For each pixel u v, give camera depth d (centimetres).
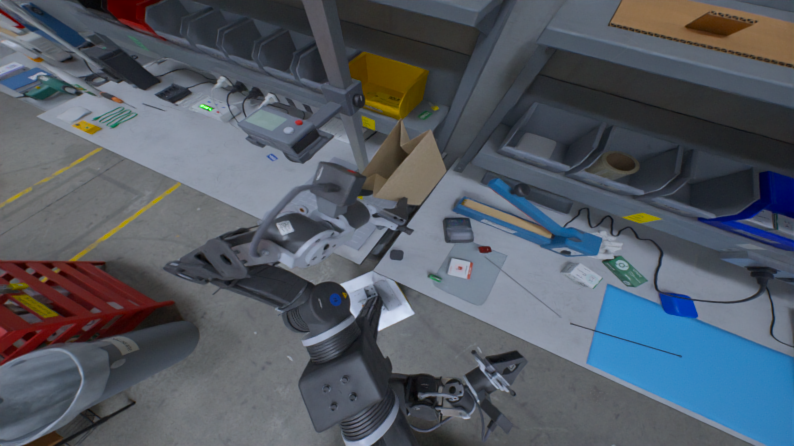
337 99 38.4
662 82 38.1
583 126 50.4
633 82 39.8
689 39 22.3
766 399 53.7
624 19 23.8
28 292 116.8
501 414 35.2
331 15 26.6
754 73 20.7
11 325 81.0
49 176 175.6
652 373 55.3
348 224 21.3
